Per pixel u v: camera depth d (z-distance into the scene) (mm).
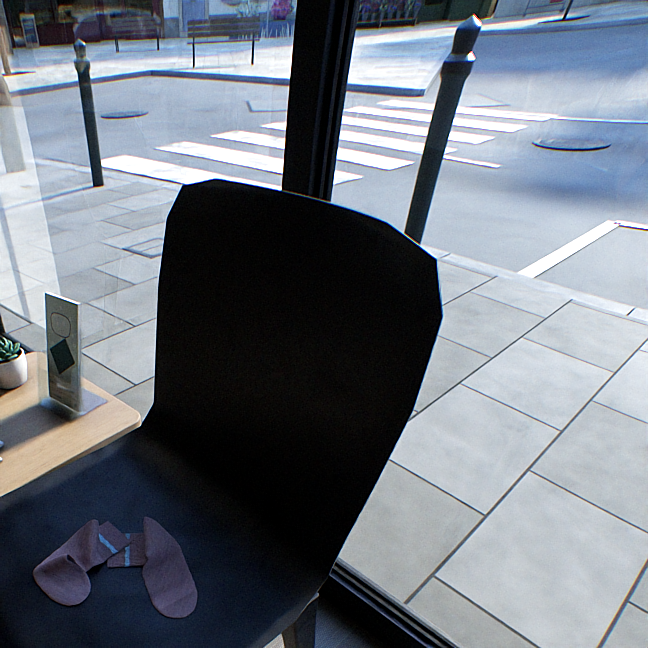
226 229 589
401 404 479
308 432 619
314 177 646
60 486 784
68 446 913
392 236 428
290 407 632
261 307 606
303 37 547
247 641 590
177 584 661
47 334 928
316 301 540
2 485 851
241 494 733
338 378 550
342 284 503
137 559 695
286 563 655
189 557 696
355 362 522
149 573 678
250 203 550
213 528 723
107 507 761
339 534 605
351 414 547
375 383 504
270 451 687
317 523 638
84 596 653
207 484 769
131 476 800
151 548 664
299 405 618
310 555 642
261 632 597
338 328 528
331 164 642
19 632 616
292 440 647
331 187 679
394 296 452
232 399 709
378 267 458
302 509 659
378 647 1087
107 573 683
